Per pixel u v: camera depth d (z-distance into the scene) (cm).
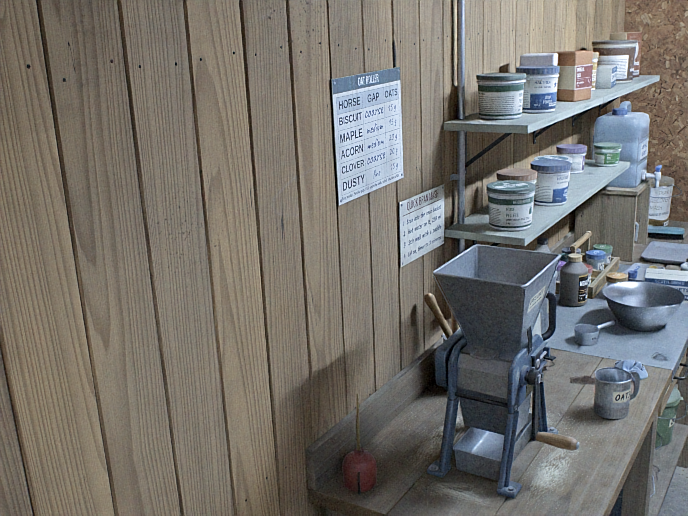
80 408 113.3
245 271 142.9
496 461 167.2
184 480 135.2
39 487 108.5
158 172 121.1
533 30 259.7
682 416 314.7
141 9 114.1
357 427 168.3
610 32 347.1
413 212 197.6
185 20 122.5
